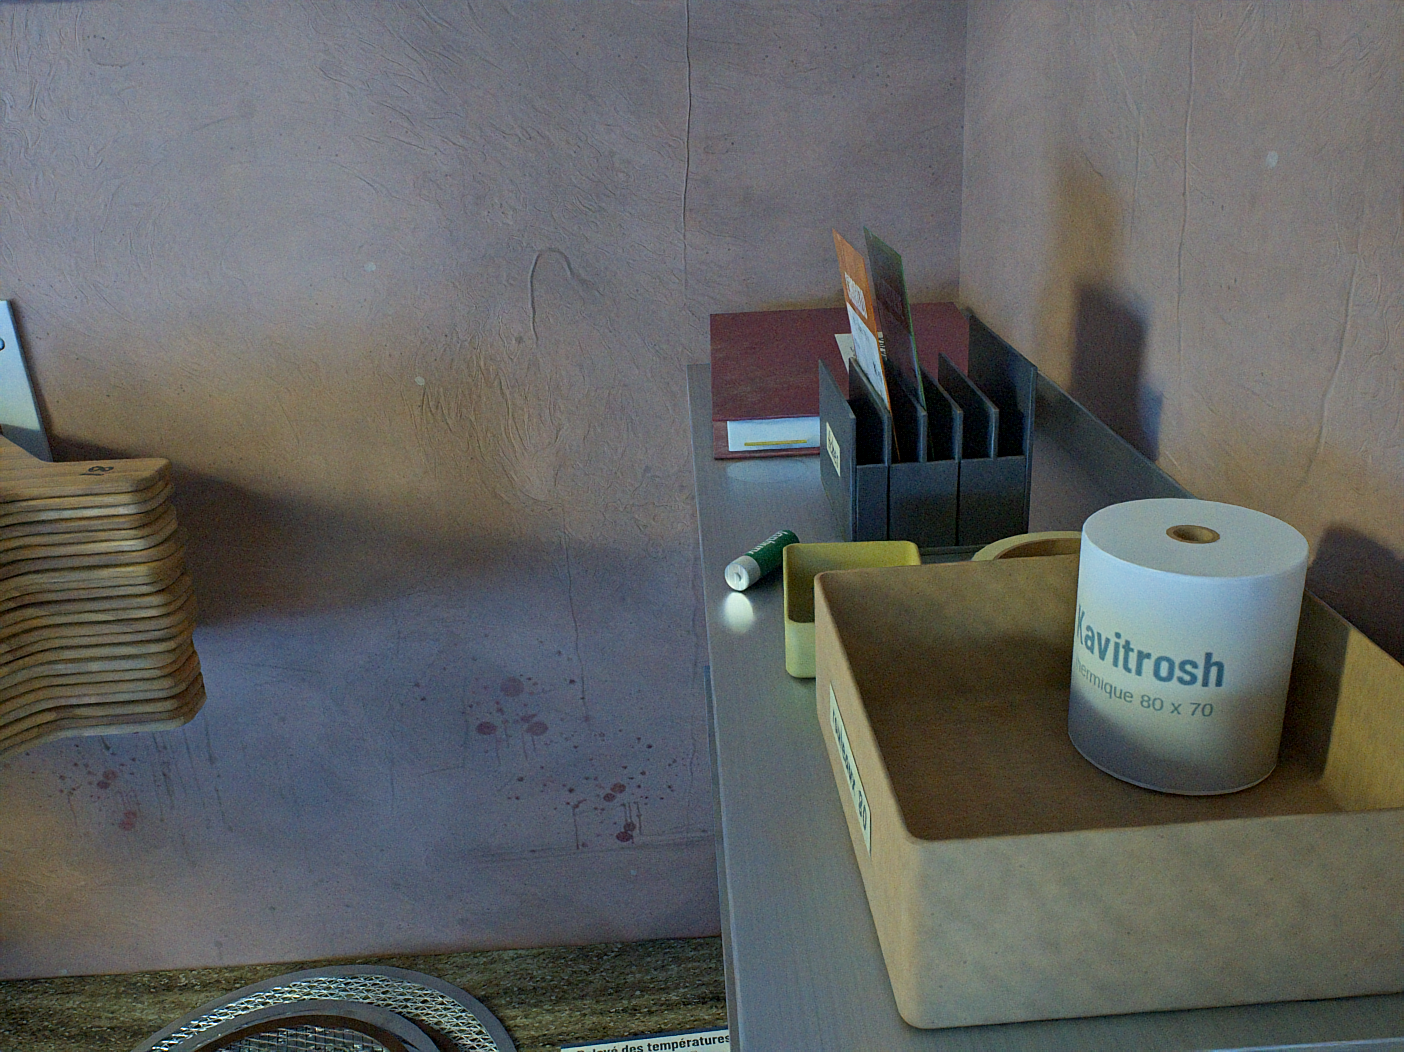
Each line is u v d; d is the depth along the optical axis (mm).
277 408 1010
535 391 1011
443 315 984
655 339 997
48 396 1000
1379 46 391
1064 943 295
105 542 809
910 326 558
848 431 572
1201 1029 301
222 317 980
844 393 769
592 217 958
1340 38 413
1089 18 653
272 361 995
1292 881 292
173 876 1187
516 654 1105
